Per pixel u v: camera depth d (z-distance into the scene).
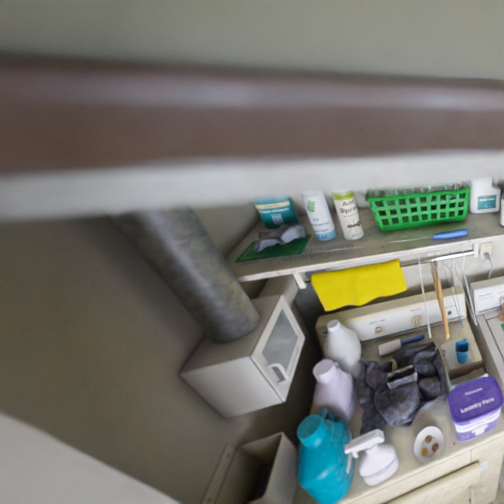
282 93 0.116
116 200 0.132
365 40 0.128
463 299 1.367
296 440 1.011
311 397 1.195
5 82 0.089
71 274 0.416
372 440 0.704
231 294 0.612
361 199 1.100
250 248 0.814
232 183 0.145
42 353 0.371
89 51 0.100
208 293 0.571
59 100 0.095
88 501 0.233
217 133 0.117
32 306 0.368
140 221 0.462
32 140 0.100
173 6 0.102
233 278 0.622
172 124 0.110
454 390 0.903
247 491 0.710
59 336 0.391
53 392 0.376
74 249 0.424
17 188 0.118
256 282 0.907
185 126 0.112
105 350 0.445
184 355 0.591
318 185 0.161
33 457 0.205
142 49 0.105
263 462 0.771
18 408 0.342
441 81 0.148
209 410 0.636
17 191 0.119
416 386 1.006
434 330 1.324
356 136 0.138
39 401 0.361
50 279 0.391
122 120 0.104
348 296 0.865
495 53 0.151
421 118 0.142
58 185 0.122
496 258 1.557
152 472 0.489
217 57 0.113
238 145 0.123
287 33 0.117
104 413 0.431
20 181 0.117
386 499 0.866
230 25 0.110
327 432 0.725
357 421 0.952
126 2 0.098
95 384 0.425
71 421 0.390
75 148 0.105
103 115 0.101
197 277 0.547
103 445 0.423
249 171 0.145
